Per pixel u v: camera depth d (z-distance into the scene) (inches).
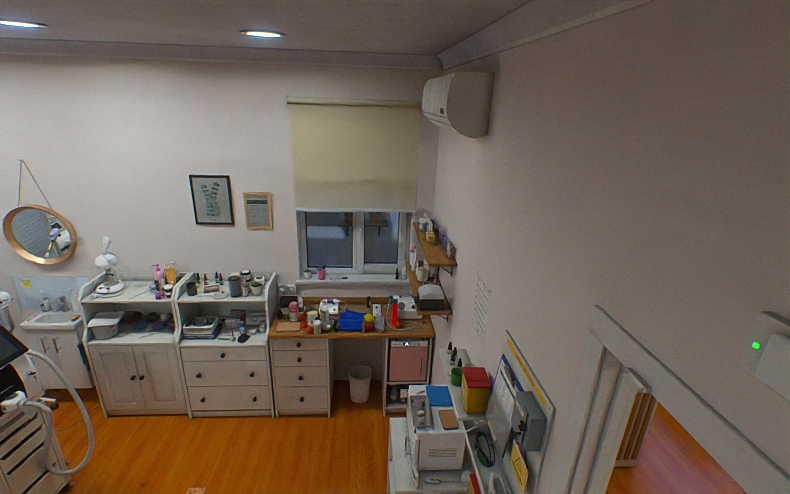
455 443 75.78
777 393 20.06
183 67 107.98
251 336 123.41
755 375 21.17
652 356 30.40
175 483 107.09
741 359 22.66
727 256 24.52
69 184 117.18
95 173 116.50
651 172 31.05
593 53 39.06
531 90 53.44
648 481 112.07
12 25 77.83
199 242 125.86
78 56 105.23
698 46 26.79
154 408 127.43
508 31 58.90
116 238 123.81
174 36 88.05
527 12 50.15
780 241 21.42
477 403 67.19
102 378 122.26
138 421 126.70
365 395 136.69
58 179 116.49
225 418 128.97
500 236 64.97
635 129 32.93
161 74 108.27
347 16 59.77
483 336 73.52
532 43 53.25
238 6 55.31
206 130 114.08
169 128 113.30
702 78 26.45
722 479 113.40
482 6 50.63
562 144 44.99
